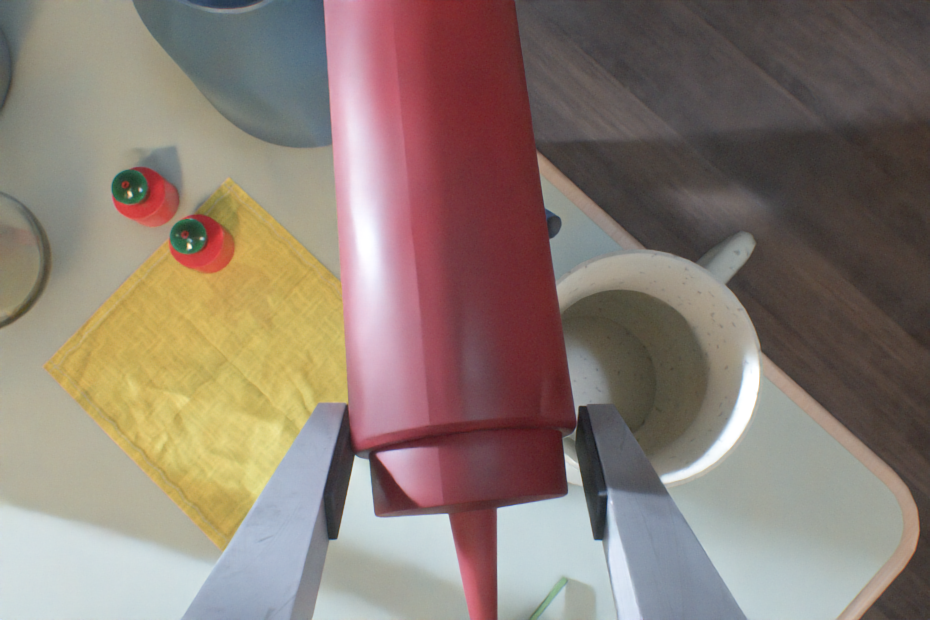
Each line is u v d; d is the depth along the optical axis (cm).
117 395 47.0
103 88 49.9
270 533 14.3
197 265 45.9
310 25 38.1
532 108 126.4
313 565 14.5
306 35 38.3
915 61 126.0
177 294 47.7
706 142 124.9
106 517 46.1
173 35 38.8
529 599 44.9
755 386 29.4
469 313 16.2
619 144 125.2
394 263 16.8
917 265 121.4
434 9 18.4
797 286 121.4
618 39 127.7
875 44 126.5
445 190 17.0
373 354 16.6
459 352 15.9
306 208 48.5
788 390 46.3
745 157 124.4
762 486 45.5
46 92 49.9
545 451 16.5
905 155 123.9
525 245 17.4
